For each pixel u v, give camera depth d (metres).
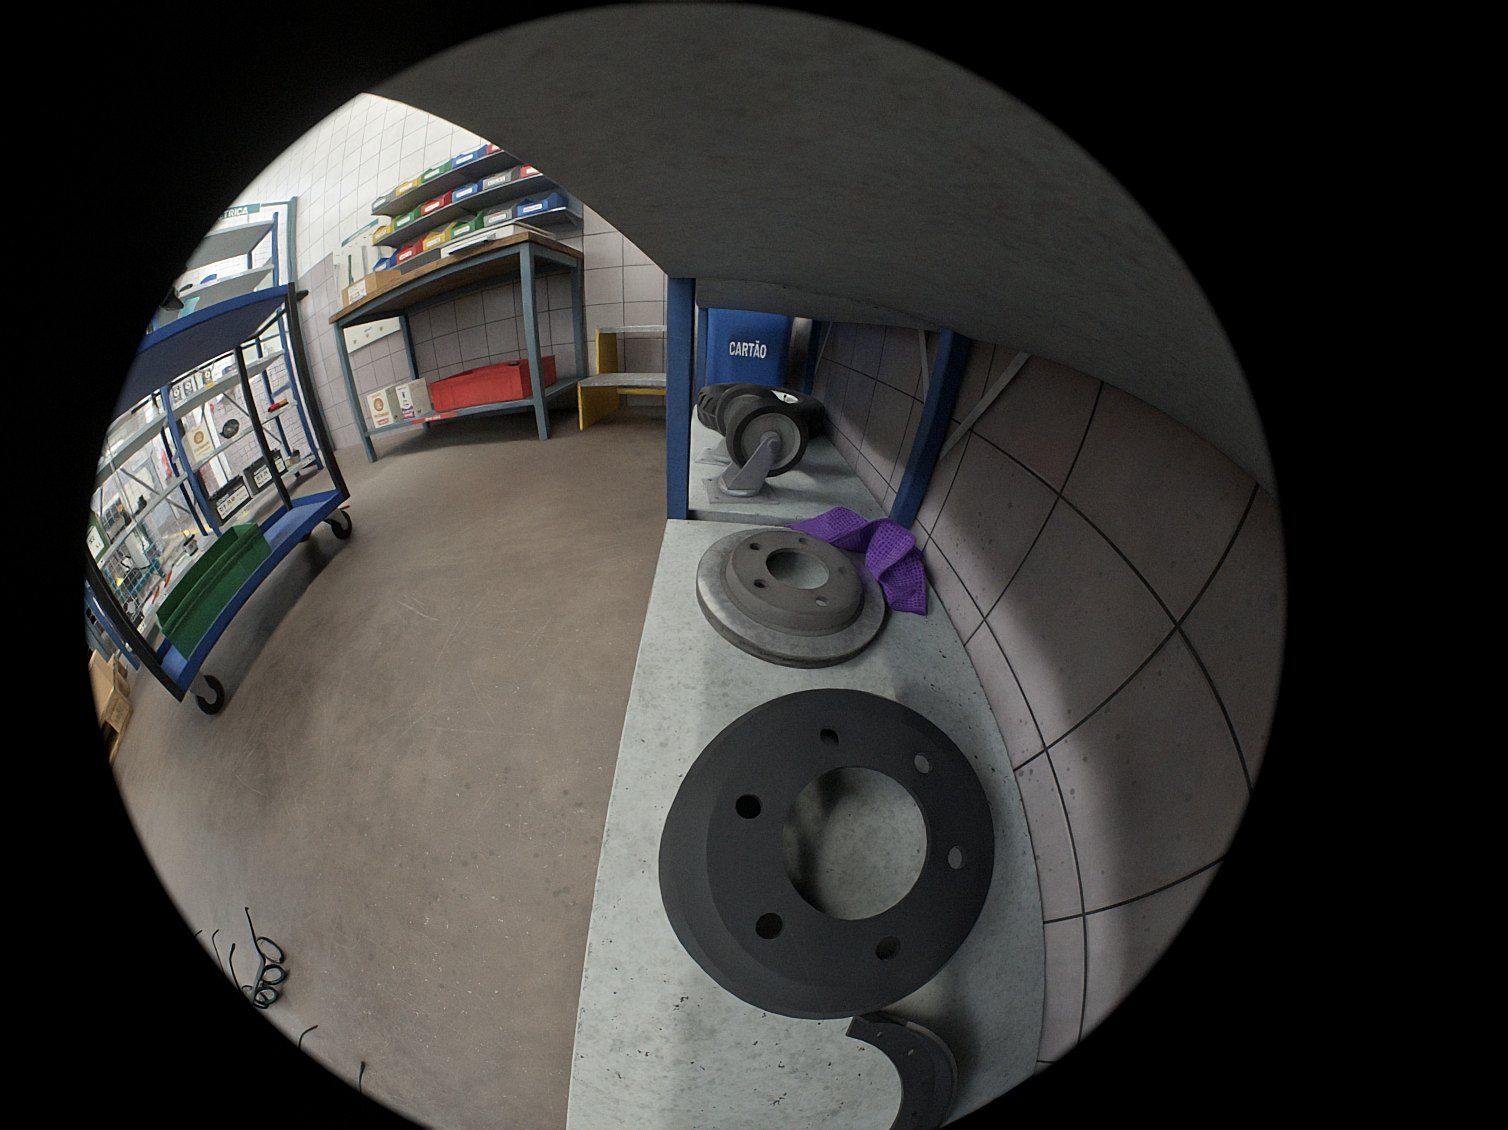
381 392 1.145
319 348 1.225
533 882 0.293
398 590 0.640
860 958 0.120
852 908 0.193
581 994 0.140
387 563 0.713
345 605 0.596
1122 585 0.158
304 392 0.483
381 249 0.871
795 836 0.247
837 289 0.288
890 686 0.359
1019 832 0.205
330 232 0.616
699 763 0.236
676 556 0.525
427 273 0.755
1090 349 0.094
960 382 0.385
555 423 1.515
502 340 1.454
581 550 0.748
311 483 1.307
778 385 1.298
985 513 0.374
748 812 0.265
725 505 0.644
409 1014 0.110
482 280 1.156
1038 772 0.229
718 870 0.175
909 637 0.413
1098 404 0.155
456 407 1.227
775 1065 0.089
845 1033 0.103
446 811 0.337
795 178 0.062
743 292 0.460
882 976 0.107
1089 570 0.201
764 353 1.203
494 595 0.638
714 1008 0.137
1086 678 0.194
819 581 0.492
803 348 1.278
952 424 0.427
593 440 1.293
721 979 0.123
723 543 0.515
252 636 0.482
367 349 1.341
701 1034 0.118
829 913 0.192
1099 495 0.180
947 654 0.390
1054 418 0.223
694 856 0.183
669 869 0.179
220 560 0.343
